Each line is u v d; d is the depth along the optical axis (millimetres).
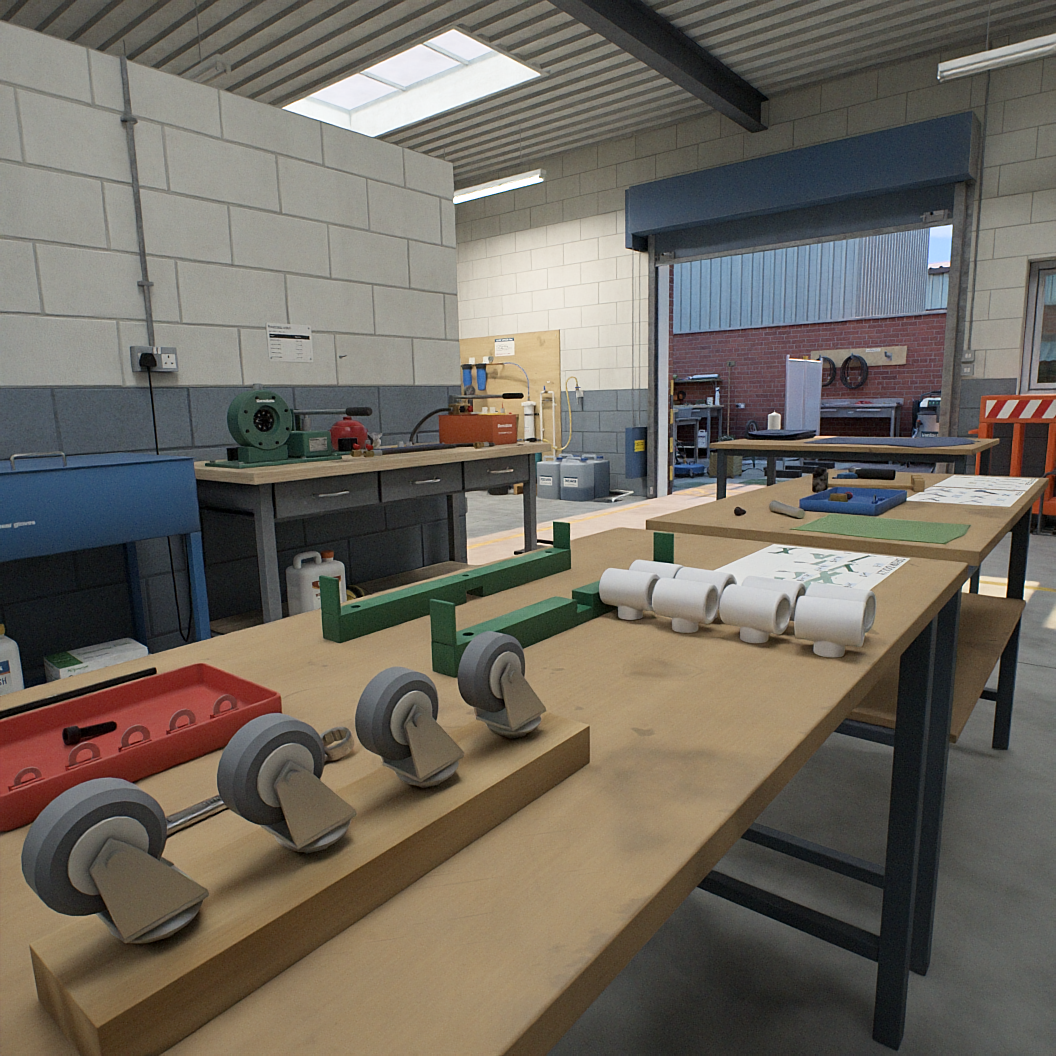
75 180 2385
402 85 6821
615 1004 1303
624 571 850
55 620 2461
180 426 2727
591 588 873
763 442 3863
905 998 1197
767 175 6259
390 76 6624
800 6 4947
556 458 7862
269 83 6022
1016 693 2587
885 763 2125
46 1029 303
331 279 3176
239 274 2849
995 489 1867
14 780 482
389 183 3367
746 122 6367
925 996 1300
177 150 2625
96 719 598
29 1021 307
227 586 2930
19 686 1992
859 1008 1279
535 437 8680
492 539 5692
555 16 5012
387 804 418
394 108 6967
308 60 5636
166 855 421
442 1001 314
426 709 421
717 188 6544
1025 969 1354
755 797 481
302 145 3005
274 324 2981
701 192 6641
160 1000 288
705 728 567
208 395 2799
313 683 678
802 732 556
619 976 1366
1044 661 2882
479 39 5302
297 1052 291
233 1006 314
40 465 2034
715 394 12433
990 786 1986
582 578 1048
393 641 792
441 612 681
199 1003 302
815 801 1937
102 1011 277
